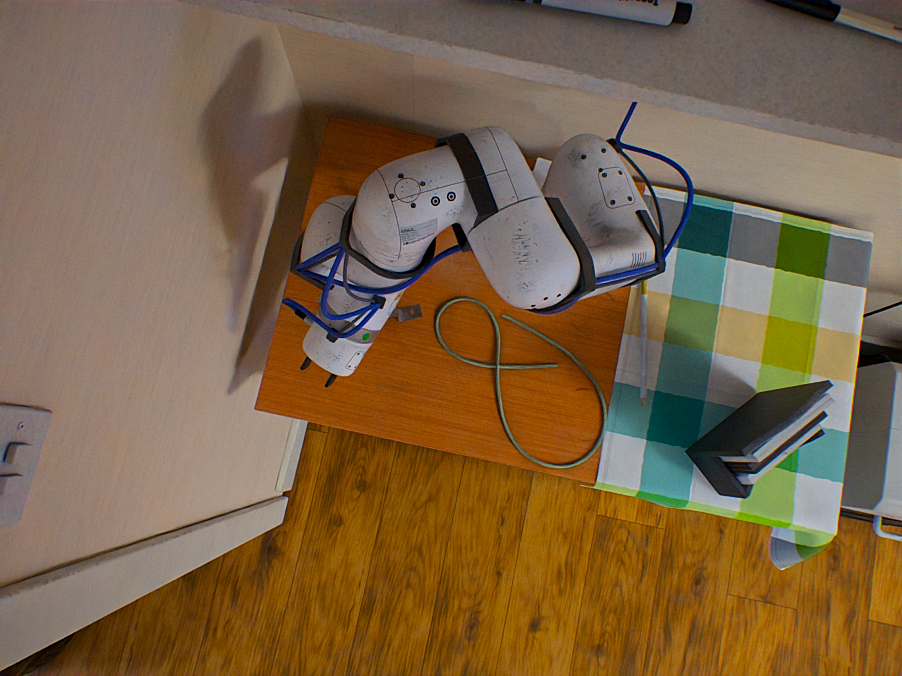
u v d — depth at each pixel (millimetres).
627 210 786
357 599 1671
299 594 1668
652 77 424
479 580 1688
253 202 981
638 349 1051
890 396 1213
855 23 427
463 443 1022
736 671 1679
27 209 485
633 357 1049
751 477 919
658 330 1057
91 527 693
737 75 426
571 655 1670
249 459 1286
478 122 1059
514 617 1678
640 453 1028
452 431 1024
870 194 1025
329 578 1676
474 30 424
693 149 1003
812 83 427
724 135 950
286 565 1677
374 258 686
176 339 806
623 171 801
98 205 575
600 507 1725
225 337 986
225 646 1645
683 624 1691
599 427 1033
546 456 1023
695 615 1695
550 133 1045
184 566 972
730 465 943
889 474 1184
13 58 440
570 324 1054
